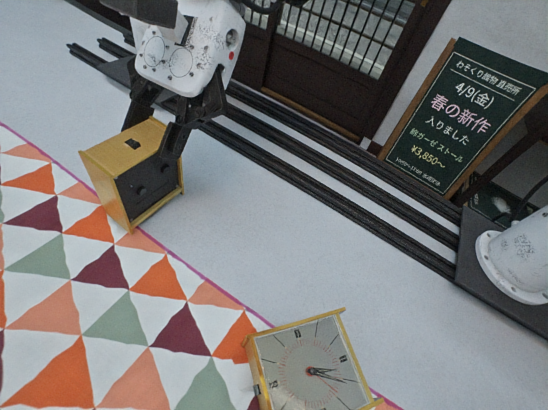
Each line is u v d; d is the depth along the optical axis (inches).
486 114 45.23
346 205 15.72
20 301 9.56
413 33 54.93
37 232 11.26
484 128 46.34
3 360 8.52
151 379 9.06
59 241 11.25
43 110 15.97
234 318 11.15
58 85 17.79
